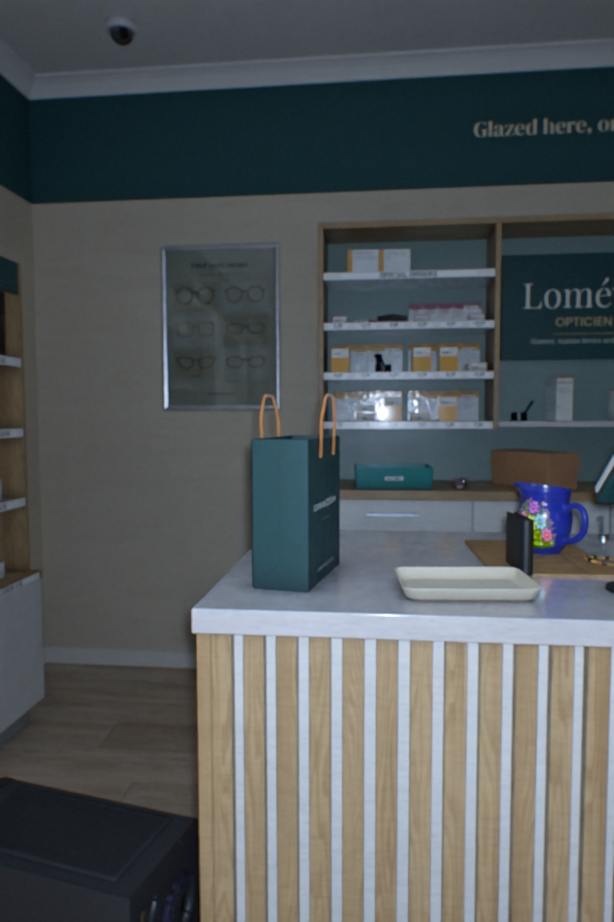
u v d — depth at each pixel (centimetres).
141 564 312.8
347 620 89.6
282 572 100.9
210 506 307.3
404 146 287.2
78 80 295.9
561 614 88.7
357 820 92.0
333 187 291.6
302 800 95.0
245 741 93.0
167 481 308.7
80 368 309.6
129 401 308.1
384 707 90.5
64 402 311.6
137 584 313.6
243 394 301.7
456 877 91.0
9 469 251.0
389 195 289.3
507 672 90.6
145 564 312.5
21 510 251.6
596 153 279.0
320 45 272.9
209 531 308.1
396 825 91.5
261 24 258.2
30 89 299.7
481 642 87.8
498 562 118.1
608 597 96.8
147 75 292.1
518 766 89.1
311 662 91.2
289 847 93.3
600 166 279.1
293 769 92.5
